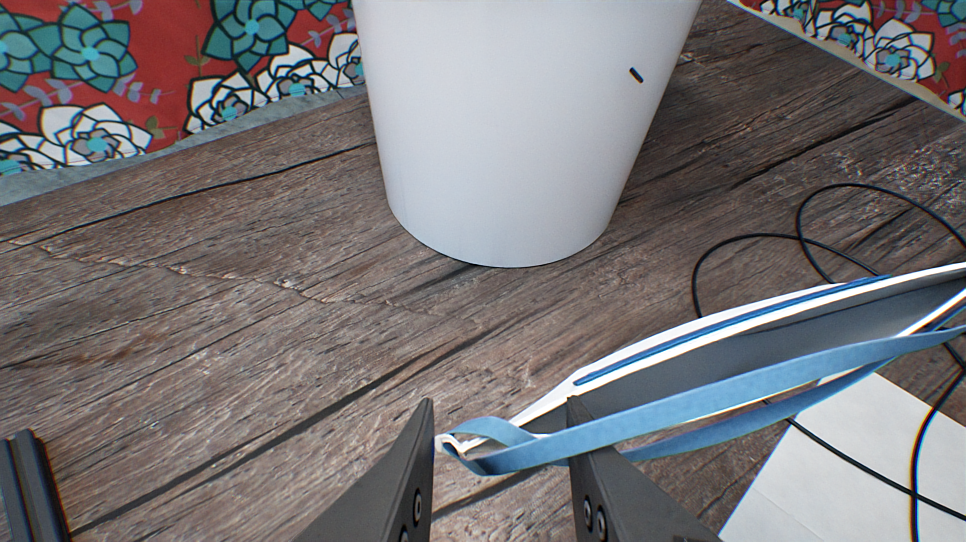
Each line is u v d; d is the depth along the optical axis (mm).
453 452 176
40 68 491
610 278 506
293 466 384
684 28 386
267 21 583
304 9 591
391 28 372
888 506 391
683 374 256
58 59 492
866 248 550
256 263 494
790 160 630
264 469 382
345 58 646
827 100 712
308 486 377
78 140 542
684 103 689
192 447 389
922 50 730
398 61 387
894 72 756
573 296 491
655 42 369
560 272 507
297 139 603
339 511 118
